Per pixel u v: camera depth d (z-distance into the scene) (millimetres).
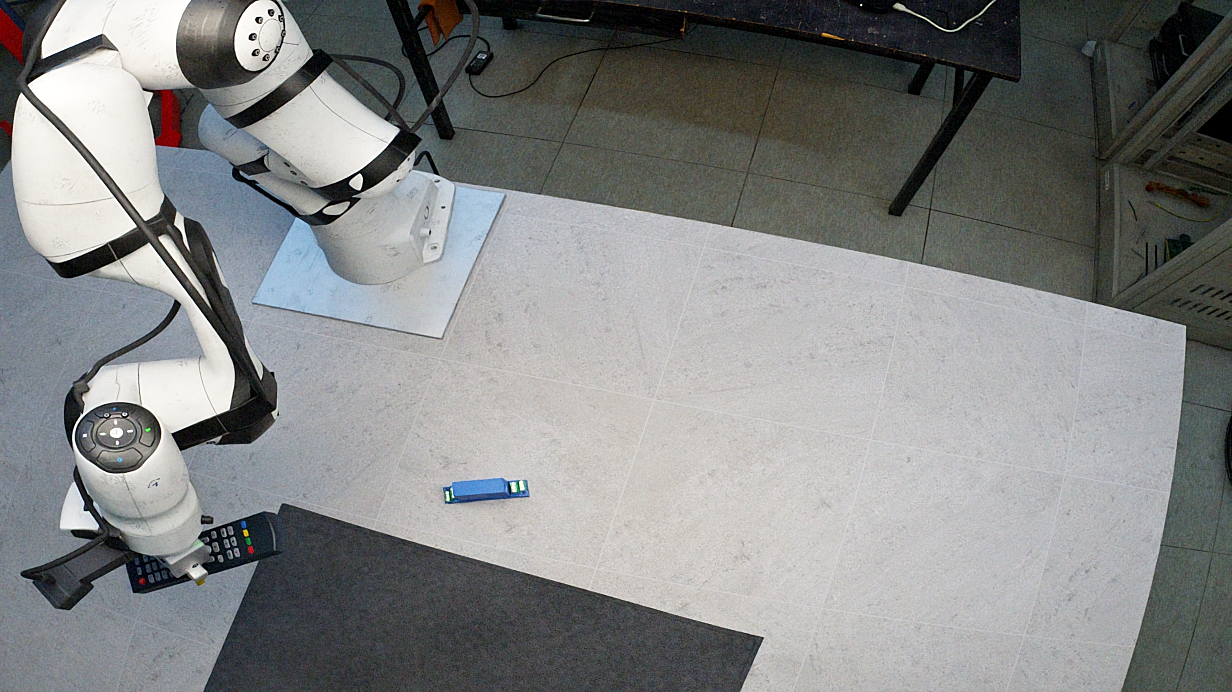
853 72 2269
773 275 1193
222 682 1001
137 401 652
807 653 1014
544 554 1066
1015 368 1139
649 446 1112
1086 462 1089
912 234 2084
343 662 1013
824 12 1424
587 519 1081
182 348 1171
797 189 2131
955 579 1041
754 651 1013
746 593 1044
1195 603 1734
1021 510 1070
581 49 2307
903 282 1186
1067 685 980
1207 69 1537
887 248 2071
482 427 1125
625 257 1205
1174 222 1986
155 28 513
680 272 1196
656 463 1105
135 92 525
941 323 1164
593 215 1230
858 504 1080
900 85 2253
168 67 537
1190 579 1757
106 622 1031
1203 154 1871
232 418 699
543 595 1044
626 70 2275
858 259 1200
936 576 1043
